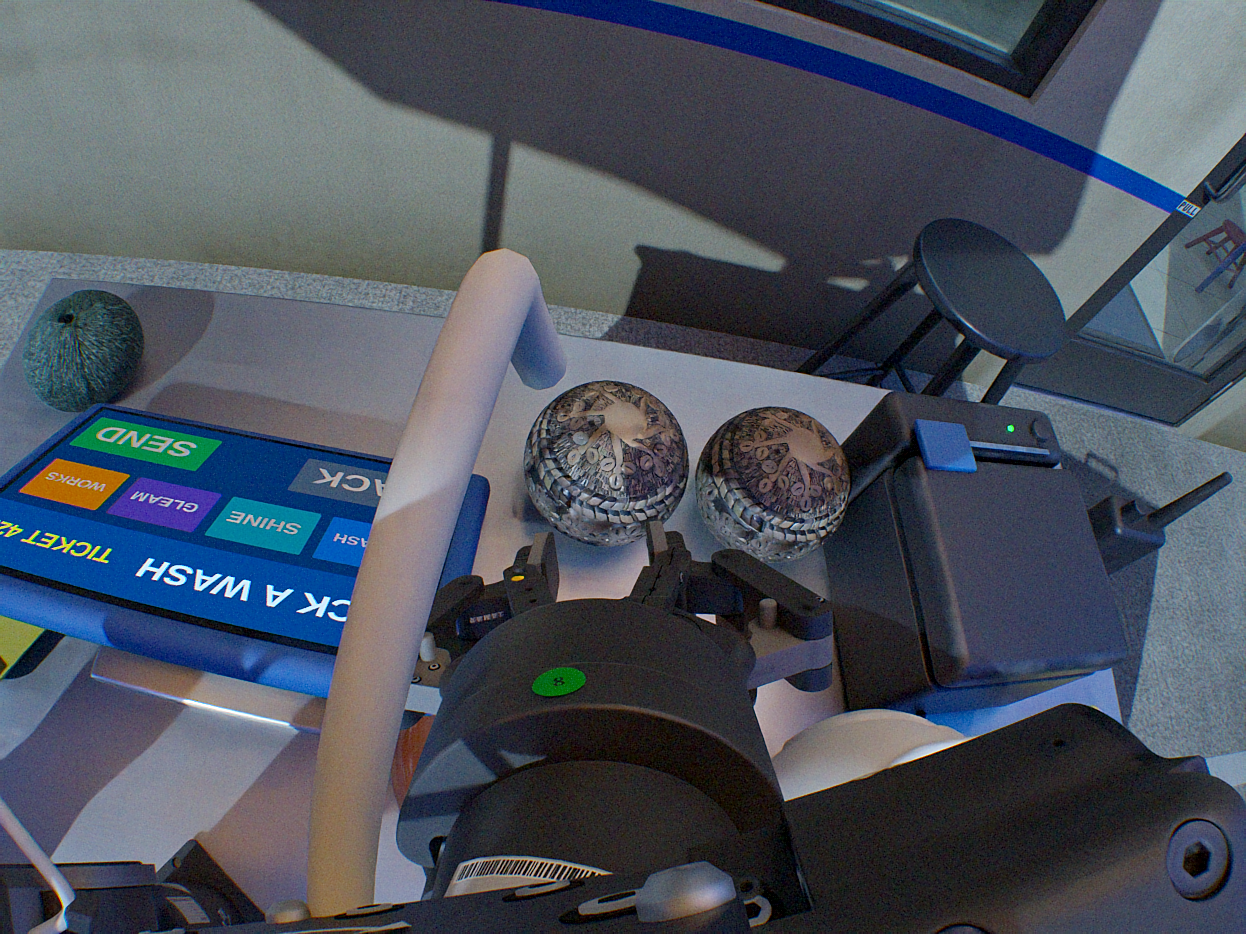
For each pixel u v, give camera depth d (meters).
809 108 1.315
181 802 0.322
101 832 0.301
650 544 0.257
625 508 0.390
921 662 0.365
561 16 1.150
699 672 0.134
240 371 0.452
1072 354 2.014
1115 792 0.065
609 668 0.124
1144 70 1.133
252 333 0.468
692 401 0.529
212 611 0.268
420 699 0.186
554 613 0.147
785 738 0.424
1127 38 1.080
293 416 0.446
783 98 1.298
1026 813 0.072
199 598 0.272
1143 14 1.028
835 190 1.497
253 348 0.462
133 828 0.308
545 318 0.068
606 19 1.157
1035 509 0.396
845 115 1.323
